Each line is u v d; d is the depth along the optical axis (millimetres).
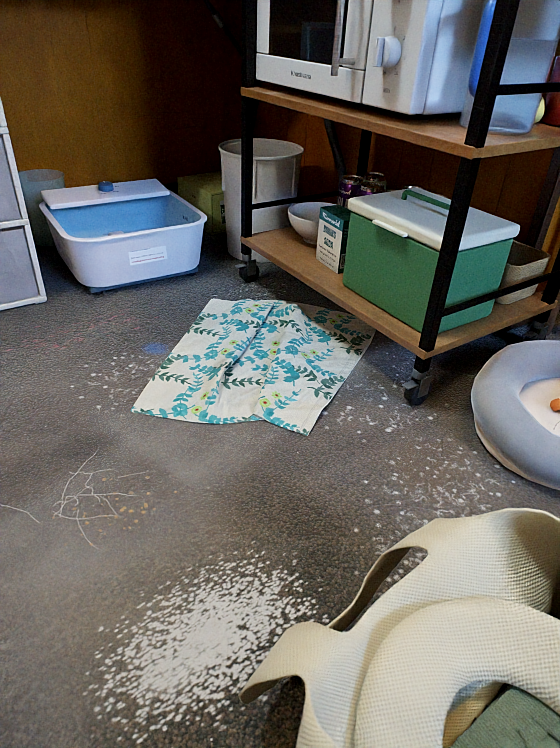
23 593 620
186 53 1611
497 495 782
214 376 961
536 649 415
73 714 518
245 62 1062
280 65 1012
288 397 943
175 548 681
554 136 787
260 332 1134
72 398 925
